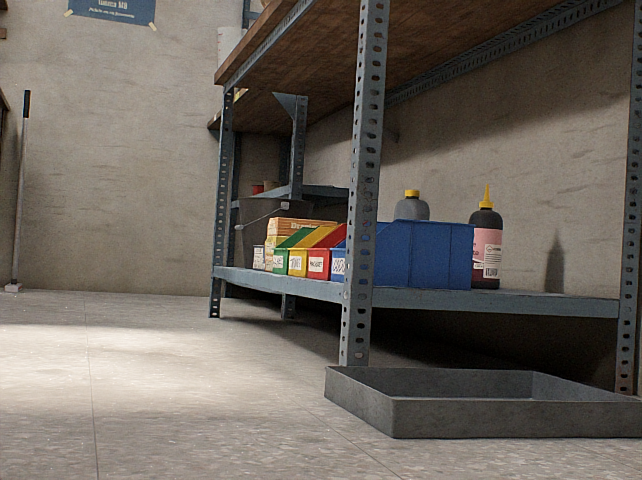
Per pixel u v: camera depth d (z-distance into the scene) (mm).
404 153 2765
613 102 1680
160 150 4158
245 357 1770
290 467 854
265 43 2221
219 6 4251
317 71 2589
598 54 1741
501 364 1939
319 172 3752
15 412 1046
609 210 1669
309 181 3908
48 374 1371
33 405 1099
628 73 1639
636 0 1554
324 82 2741
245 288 4279
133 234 4116
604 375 1648
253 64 2537
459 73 2357
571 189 1804
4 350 1642
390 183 2873
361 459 908
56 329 2118
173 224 4174
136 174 4122
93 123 4064
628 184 1545
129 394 1226
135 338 2018
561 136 1856
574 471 913
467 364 1896
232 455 890
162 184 4160
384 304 1404
